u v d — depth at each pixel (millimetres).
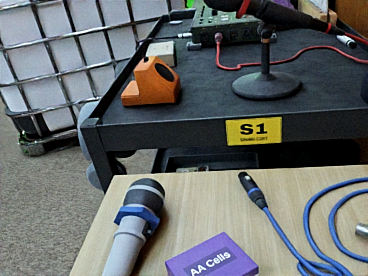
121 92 728
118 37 1979
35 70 1941
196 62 838
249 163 976
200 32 911
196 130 538
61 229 1582
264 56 612
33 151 2165
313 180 492
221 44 945
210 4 553
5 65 1884
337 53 768
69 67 1987
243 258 354
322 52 786
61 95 2057
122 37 1985
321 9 954
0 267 1425
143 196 432
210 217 454
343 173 497
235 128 527
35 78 1931
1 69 1895
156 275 386
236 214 453
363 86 545
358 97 572
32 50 1882
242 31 898
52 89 2024
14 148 2330
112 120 615
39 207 1742
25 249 1499
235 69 752
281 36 938
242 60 807
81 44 1940
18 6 1721
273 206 457
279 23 572
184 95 672
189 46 922
